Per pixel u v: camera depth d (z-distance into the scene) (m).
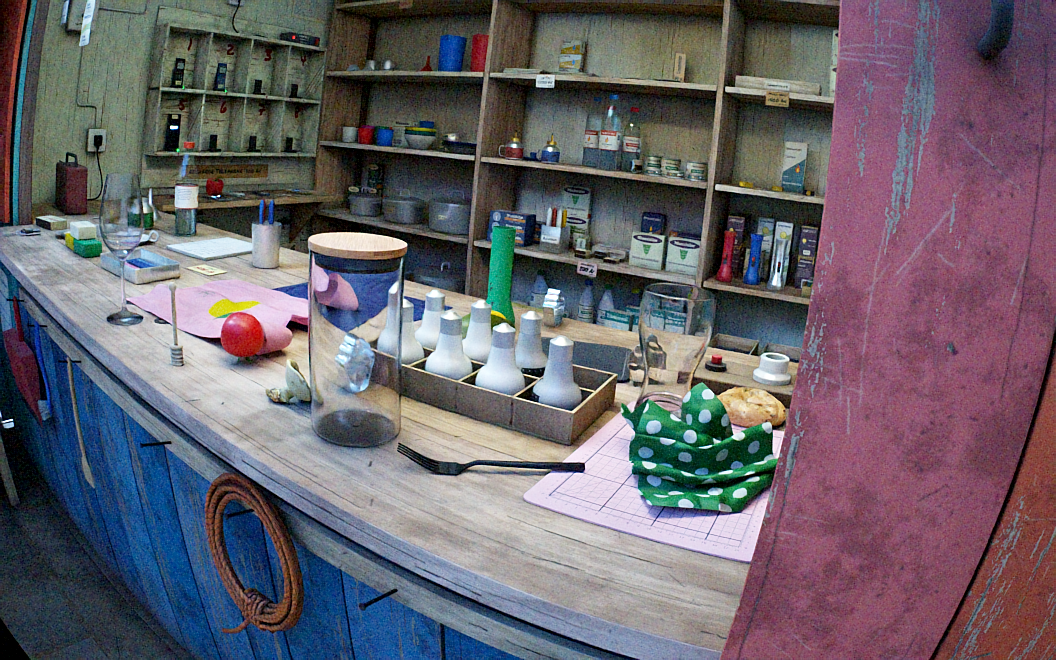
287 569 0.639
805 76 2.374
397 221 2.849
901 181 0.245
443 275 2.777
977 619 0.228
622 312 2.481
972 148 0.231
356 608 0.667
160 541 0.917
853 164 0.253
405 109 3.144
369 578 0.624
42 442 1.287
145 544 0.963
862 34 0.247
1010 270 0.226
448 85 3.031
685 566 0.461
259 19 2.529
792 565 0.269
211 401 0.622
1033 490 0.220
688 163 2.422
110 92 1.885
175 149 2.158
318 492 0.498
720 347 2.445
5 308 1.343
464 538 0.473
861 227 0.253
